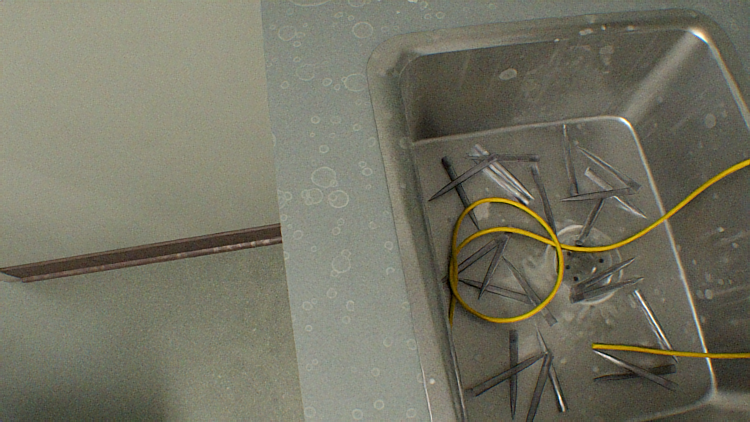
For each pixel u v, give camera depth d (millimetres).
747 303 419
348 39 426
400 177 381
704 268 473
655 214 529
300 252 367
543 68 461
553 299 503
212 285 1272
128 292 1270
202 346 1223
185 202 1001
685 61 450
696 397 466
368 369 340
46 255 1162
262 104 710
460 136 562
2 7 441
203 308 1254
